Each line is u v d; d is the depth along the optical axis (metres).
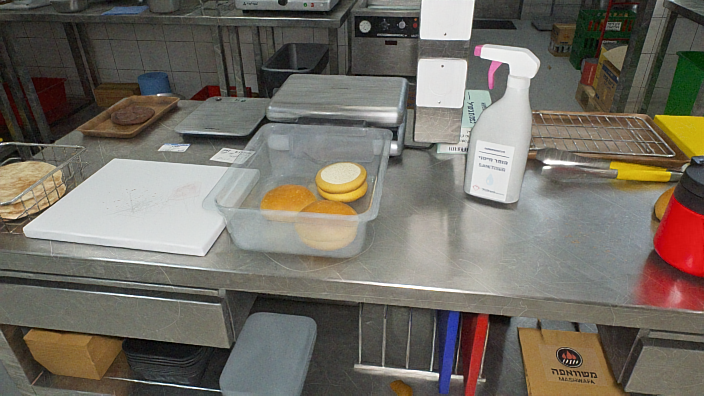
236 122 1.191
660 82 2.909
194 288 0.781
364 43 2.406
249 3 2.393
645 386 0.751
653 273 0.733
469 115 1.097
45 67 3.442
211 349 1.052
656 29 2.764
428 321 1.197
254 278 0.749
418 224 0.849
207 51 3.210
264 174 1.010
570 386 1.023
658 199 0.868
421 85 0.875
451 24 0.816
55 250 0.797
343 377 1.060
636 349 0.732
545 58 4.896
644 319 0.683
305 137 1.011
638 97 2.972
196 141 1.152
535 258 0.766
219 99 1.323
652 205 0.893
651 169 0.981
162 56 3.274
